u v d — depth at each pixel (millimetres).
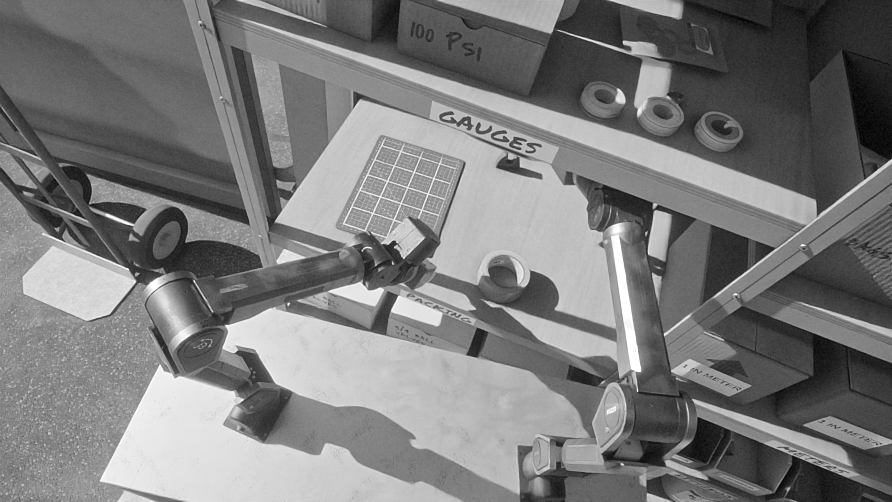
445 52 644
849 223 576
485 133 669
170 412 906
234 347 795
